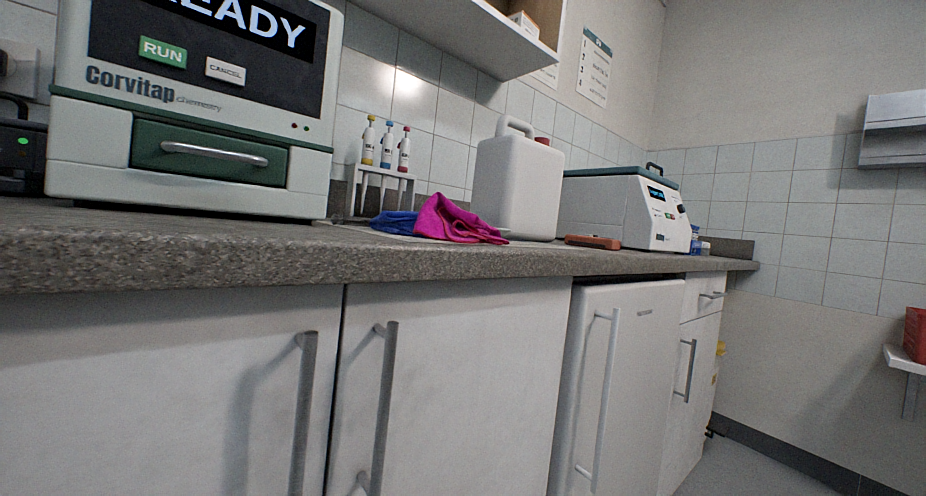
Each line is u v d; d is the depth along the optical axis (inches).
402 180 33.69
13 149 15.45
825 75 57.32
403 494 14.89
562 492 23.30
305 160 16.19
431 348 15.10
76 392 8.14
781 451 58.27
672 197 44.44
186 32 13.04
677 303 35.13
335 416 12.49
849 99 54.96
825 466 54.16
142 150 12.54
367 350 13.06
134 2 12.09
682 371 40.20
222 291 9.84
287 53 15.25
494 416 18.41
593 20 59.92
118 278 7.74
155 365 9.04
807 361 56.64
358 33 33.45
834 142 55.92
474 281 16.42
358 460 13.28
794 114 60.04
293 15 15.26
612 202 40.69
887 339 50.27
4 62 19.25
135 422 8.89
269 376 10.89
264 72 14.78
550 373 21.61
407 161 33.59
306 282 10.43
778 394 59.15
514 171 26.23
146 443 9.08
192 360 9.55
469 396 16.99
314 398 11.90
